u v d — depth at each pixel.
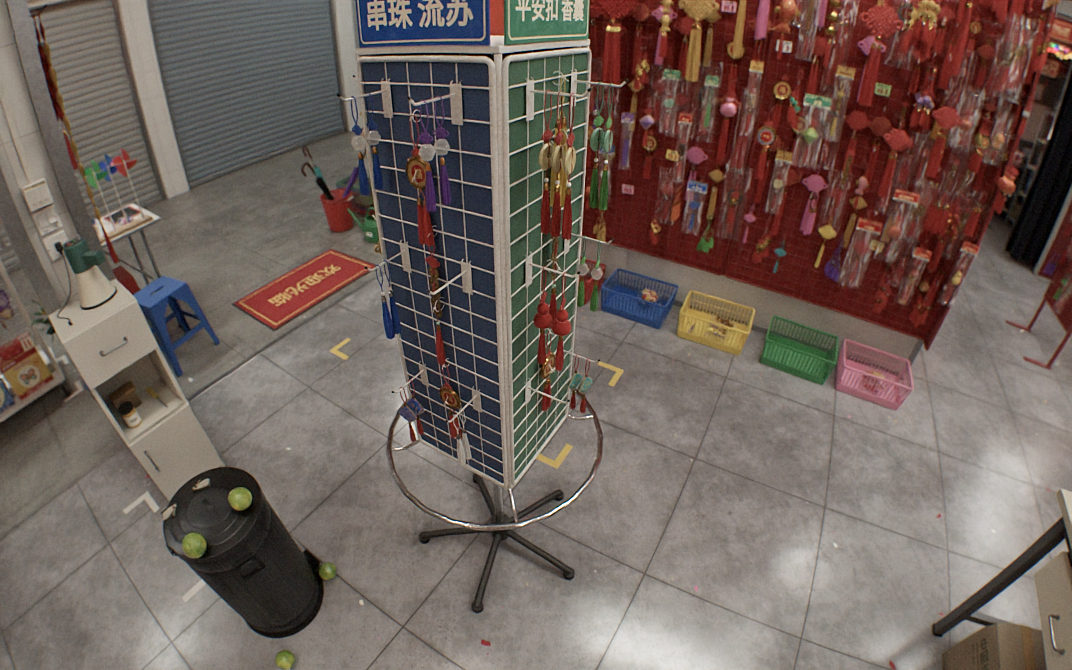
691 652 1.276
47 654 1.026
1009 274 3.425
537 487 1.844
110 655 1.097
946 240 1.856
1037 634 0.854
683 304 2.628
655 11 2.086
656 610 1.406
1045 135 3.774
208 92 4.857
